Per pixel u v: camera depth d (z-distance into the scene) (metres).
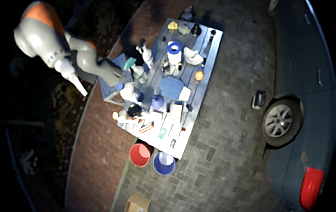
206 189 1.205
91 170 1.471
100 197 1.369
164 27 0.860
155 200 1.267
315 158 0.364
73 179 1.493
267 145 1.166
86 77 1.800
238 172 1.181
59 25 0.193
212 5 1.692
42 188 1.433
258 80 1.338
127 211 1.225
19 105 2.089
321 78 0.427
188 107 0.697
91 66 0.640
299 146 0.538
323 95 0.401
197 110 0.701
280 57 1.053
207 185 1.214
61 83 1.948
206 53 0.761
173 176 1.300
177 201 1.227
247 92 1.338
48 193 1.462
